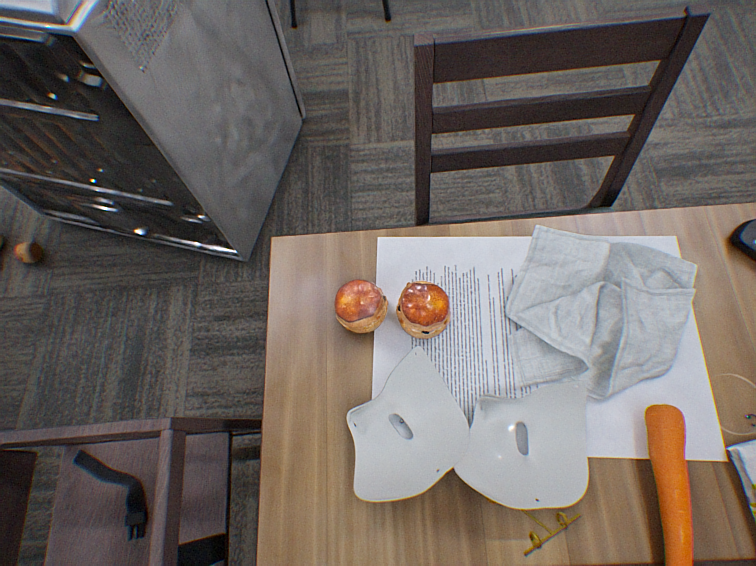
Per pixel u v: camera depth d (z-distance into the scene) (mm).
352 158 1680
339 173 1660
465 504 565
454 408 591
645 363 588
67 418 1401
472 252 687
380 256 695
